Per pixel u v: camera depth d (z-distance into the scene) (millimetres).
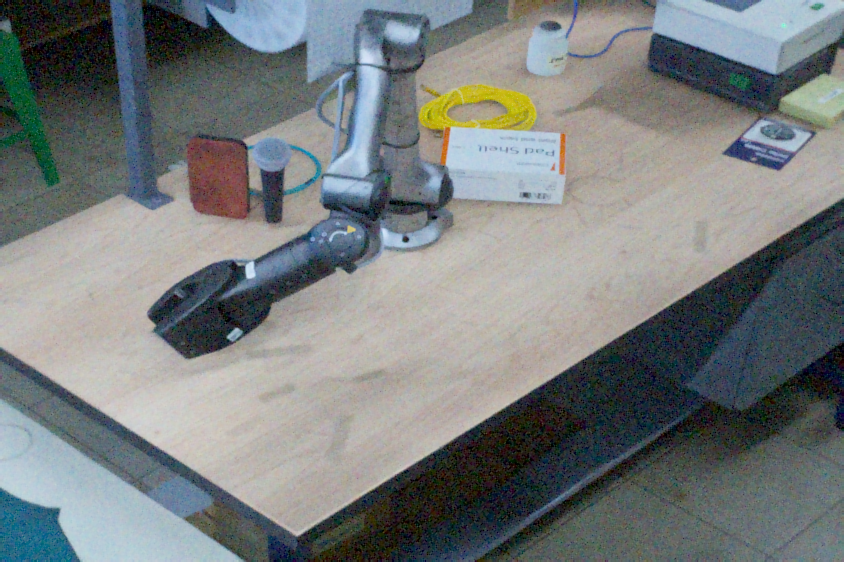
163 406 2160
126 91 2378
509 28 2962
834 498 3222
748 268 2471
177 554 2059
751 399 2871
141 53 2338
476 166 2510
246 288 2063
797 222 2520
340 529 2805
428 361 2244
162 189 2543
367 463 2088
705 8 2729
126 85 2369
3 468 2169
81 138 4139
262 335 2278
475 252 2439
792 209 2546
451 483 2992
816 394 3459
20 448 2199
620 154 2653
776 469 3281
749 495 3222
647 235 2483
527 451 3062
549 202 2538
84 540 2074
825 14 2720
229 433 2124
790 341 2846
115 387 2186
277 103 4291
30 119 3833
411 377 2218
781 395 3454
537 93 2792
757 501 3210
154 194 2521
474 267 2410
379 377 2216
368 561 2840
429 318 2316
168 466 2107
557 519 3158
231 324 2083
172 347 2084
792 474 3271
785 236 2500
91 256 2407
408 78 2159
